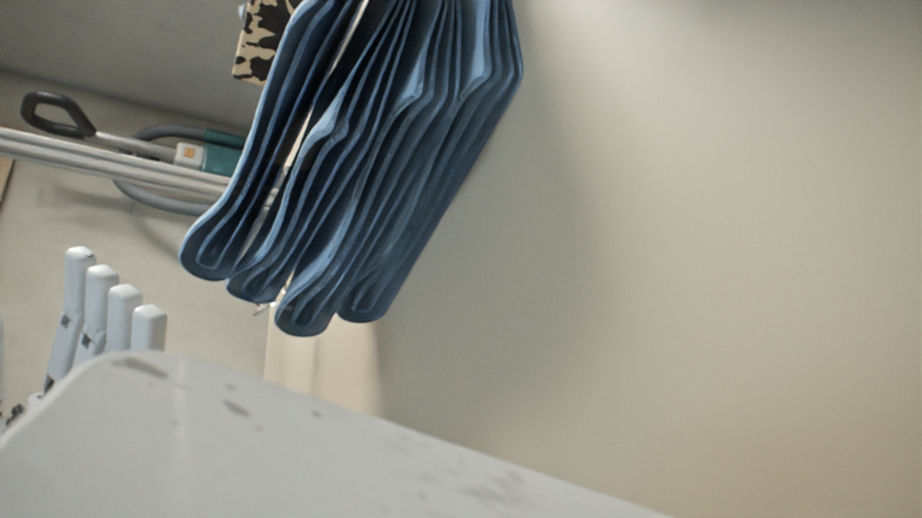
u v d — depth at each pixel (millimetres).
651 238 217
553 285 261
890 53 155
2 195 1603
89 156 677
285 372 626
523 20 325
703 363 188
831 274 158
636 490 202
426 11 355
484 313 307
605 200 242
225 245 406
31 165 1678
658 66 229
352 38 466
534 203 285
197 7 1600
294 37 312
